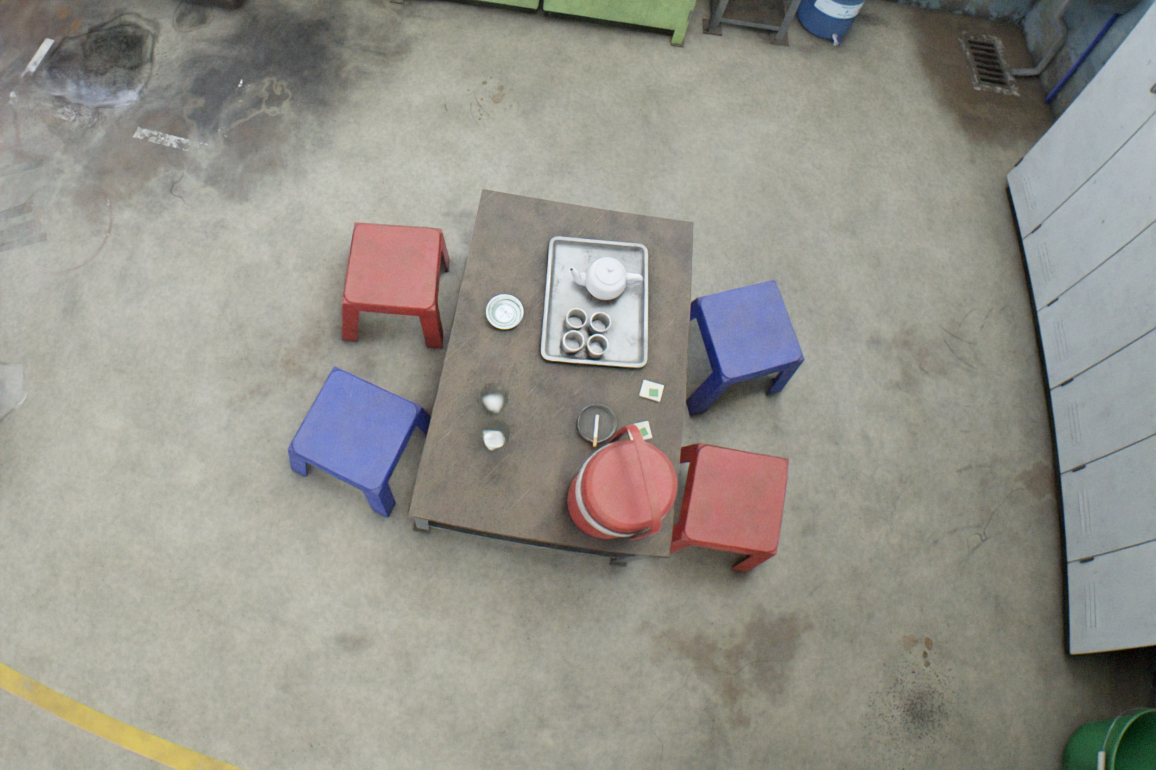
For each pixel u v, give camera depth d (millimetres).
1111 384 1525
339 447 1758
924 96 2808
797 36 3075
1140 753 872
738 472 1649
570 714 1426
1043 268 2036
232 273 2401
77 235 2488
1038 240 2109
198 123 2839
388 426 1798
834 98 2831
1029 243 2160
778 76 2925
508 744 1377
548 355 1750
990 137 2634
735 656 1489
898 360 2051
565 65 3006
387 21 3197
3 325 2228
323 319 2288
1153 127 1623
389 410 1829
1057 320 1878
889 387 1991
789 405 1999
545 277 1910
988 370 1969
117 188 2630
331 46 3106
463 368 1743
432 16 3212
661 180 2614
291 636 1599
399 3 3267
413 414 1820
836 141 2685
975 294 2171
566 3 3051
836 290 2256
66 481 1876
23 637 1522
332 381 1887
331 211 2569
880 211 2453
